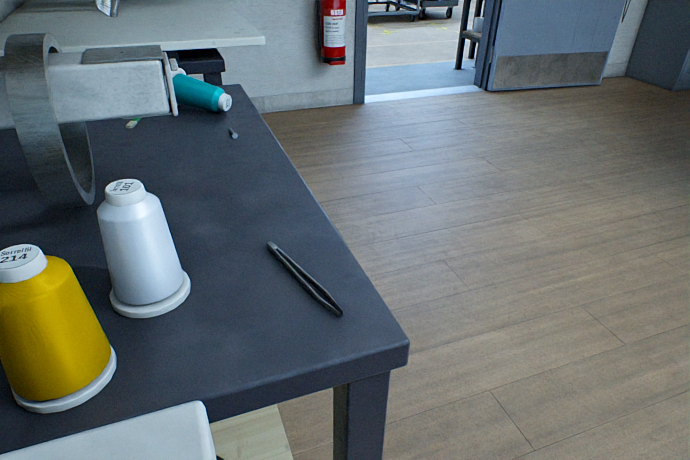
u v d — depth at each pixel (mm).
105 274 445
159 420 147
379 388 417
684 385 1269
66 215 531
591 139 2712
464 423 1159
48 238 493
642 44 3687
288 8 2714
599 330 1435
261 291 430
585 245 1814
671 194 2173
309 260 470
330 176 2257
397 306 1506
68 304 303
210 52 1179
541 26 3249
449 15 5963
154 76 477
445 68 3962
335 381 374
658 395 1240
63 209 541
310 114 2966
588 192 2174
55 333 299
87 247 481
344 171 2305
